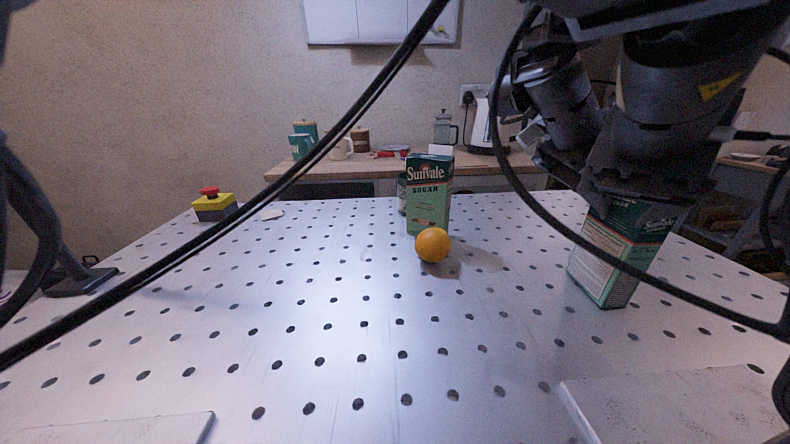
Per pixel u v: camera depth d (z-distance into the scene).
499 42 1.048
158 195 1.249
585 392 0.253
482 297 0.385
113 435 0.227
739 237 1.261
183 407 0.254
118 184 1.210
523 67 0.306
